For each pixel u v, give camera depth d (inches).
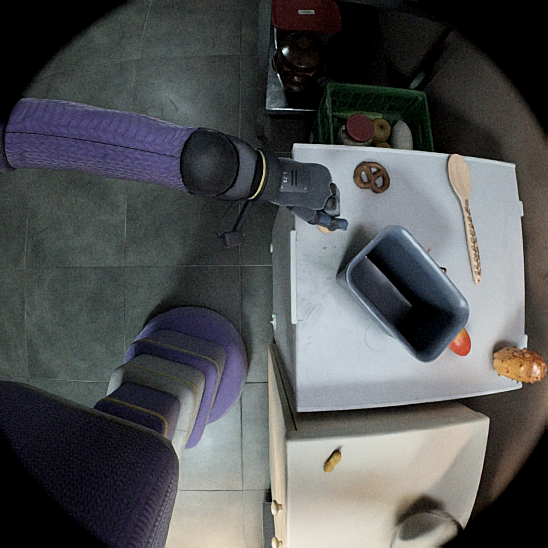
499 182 23.01
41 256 52.94
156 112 55.03
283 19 42.61
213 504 53.63
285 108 48.51
